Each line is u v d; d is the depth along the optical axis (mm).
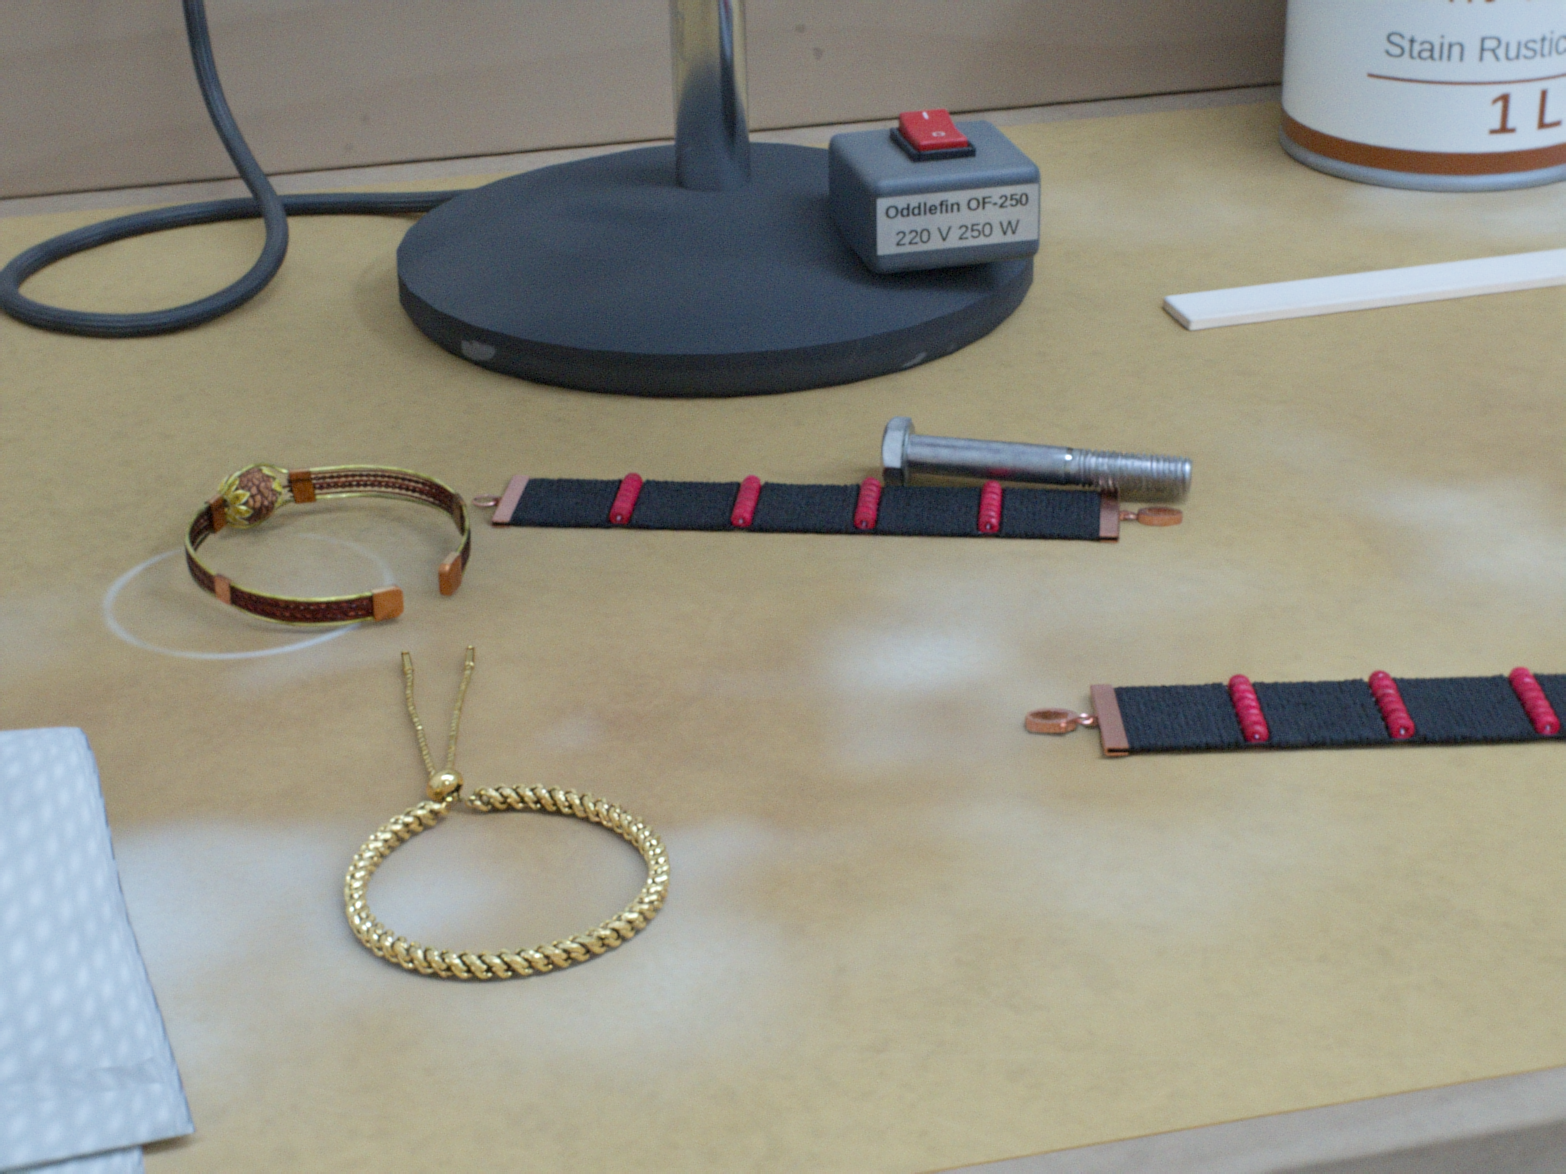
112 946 509
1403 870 535
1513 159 900
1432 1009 494
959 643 625
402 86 947
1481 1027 488
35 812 530
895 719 594
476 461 724
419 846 551
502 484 710
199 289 848
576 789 570
